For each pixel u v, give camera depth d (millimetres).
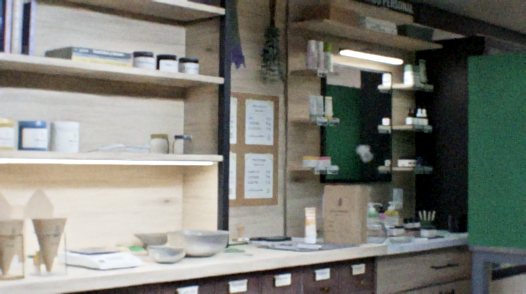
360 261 2833
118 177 2643
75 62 2293
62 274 1981
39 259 2028
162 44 2790
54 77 2475
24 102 2397
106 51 2394
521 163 3019
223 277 2353
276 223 3188
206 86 2779
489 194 3105
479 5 4050
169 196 2797
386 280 2997
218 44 2748
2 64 2228
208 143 2760
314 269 2650
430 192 3851
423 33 3714
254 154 3094
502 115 3081
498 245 3069
